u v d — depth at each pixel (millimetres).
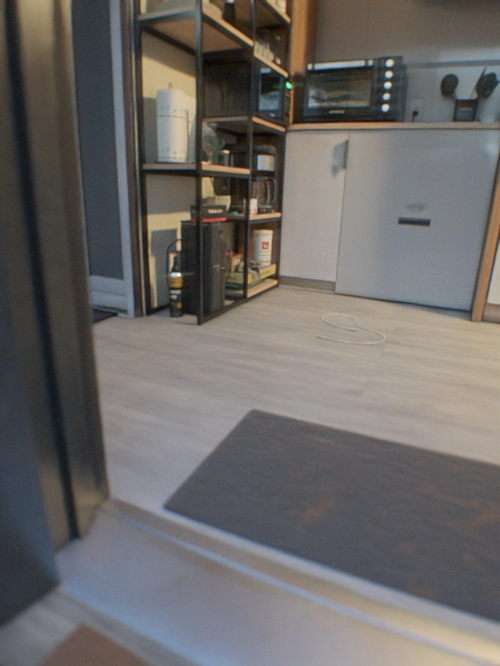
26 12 475
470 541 739
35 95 508
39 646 546
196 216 1740
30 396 595
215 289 2002
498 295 2001
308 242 2513
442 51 2277
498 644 562
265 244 2479
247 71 1954
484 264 1989
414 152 2144
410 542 736
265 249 2489
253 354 1580
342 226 2404
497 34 2150
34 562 583
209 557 701
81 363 698
